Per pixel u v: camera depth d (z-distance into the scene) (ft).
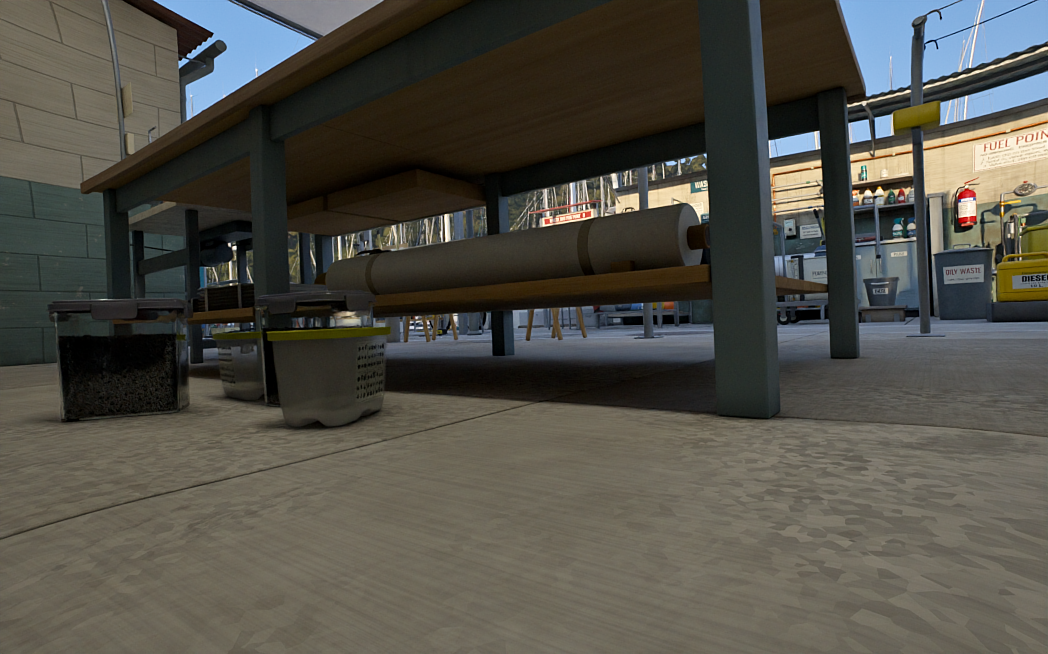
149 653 0.841
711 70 2.534
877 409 2.537
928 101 20.725
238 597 0.991
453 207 8.114
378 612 0.928
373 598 0.978
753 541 1.151
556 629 0.857
